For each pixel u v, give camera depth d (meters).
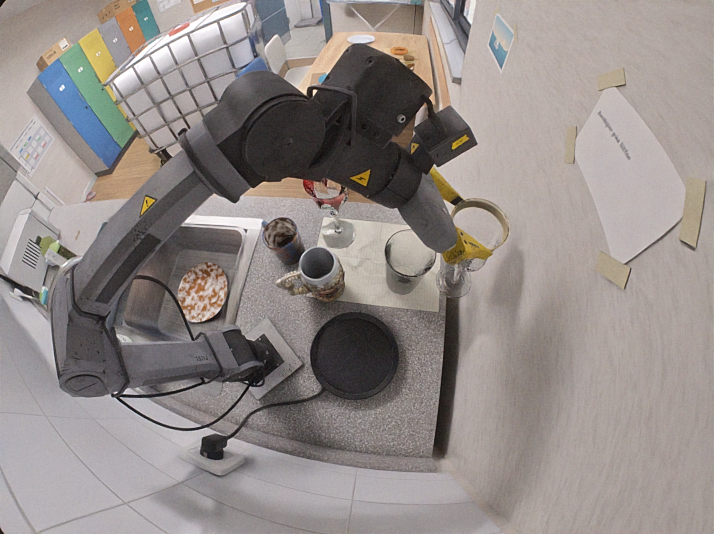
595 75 0.142
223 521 0.148
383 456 0.441
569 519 0.102
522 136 0.334
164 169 0.125
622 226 0.145
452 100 0.828
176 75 1.199
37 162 1.030
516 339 0.323
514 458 0.242
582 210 0.205
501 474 0.255
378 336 0.531
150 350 0.247
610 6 0.068
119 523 0.063
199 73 1.274
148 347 0.247
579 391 0.174
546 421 0.209
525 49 0.271
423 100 0.163
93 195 1.991
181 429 0.260
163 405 0.427
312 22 3.262
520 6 0.235
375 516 0.224
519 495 0.195
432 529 0.190
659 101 0.072
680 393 0.059
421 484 0.329
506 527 0.172
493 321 0.411
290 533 0.163
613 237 0.157
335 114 0.140
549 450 0.185
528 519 0.155
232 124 0.117
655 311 0.103
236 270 0.609
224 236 0.696
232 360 0.366
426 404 0.489
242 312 0.571
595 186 0.180
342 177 0.200
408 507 0.250
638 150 0.113
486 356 0.414
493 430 0.322
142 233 0.117
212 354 0.338
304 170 0.164
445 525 0.197
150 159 2.114
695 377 0.050
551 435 0.192
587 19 0.110
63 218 0.758
